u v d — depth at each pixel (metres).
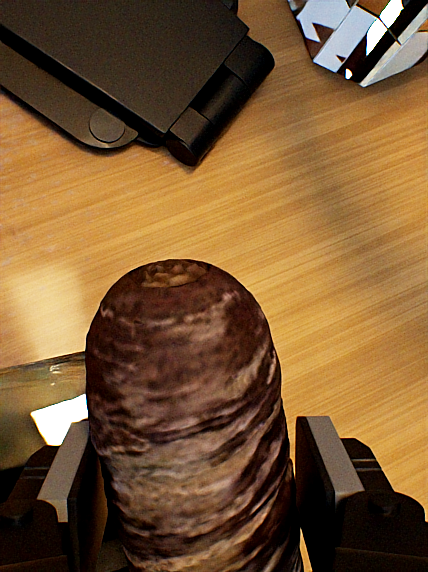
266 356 0.129
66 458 0.133
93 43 0.335
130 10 0.342
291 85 0.379
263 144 0.369
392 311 0.369
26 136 0.341
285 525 0.137
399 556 0.091
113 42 0.337
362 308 0.365
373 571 0.087
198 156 0.342
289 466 0.142
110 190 0.346
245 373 0.124
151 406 0.120
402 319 0.369
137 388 0.120
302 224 0.366
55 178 0.341
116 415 0.124
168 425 0.120
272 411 0.130
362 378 0.358
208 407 0.120
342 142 0.380
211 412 0.120
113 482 0.133
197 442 0.122
